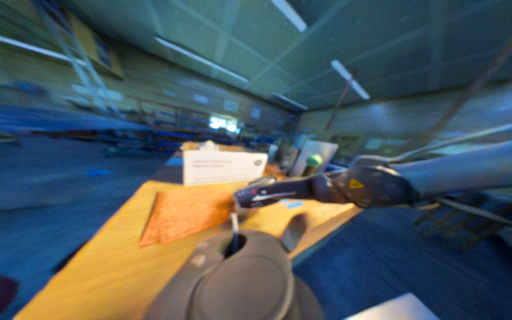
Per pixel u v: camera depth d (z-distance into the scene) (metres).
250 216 0.270
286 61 2.599
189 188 0.337
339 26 1.681
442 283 0.843
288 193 0.214
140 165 2.032
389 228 1.402
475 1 1.215
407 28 1.564
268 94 4.715
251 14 1.717
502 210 1.464
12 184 1.105
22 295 0.494
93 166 1.717
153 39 2.603
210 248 0.076
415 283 0.812
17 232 0.721
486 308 0.731
